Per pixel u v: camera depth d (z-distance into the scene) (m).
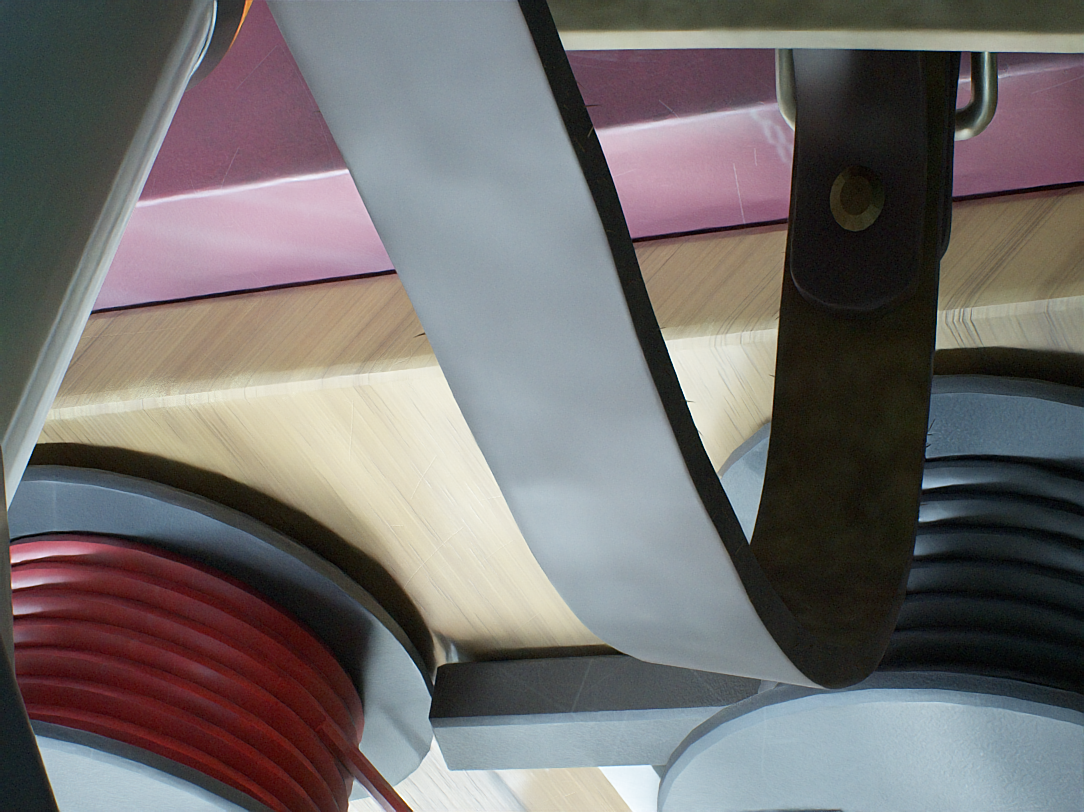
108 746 0.435
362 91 0.166
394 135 0.169
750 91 0.384
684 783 0.396
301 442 0.443
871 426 0.276
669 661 0.233
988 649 0.377
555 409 0.190
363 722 0.492
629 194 0.404
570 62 0.402
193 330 0.445
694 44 0.237
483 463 0.436
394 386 0.424
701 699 0.457
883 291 0.276
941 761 0.374
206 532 0.456
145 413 0.446
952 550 0.385
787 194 0.396
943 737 0.369
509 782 0.522
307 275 0.438
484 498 0.444
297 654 0.469
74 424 0.454
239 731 0.458
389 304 0.427
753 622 0.214
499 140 0.168
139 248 0.442
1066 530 0.384
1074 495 0.385
